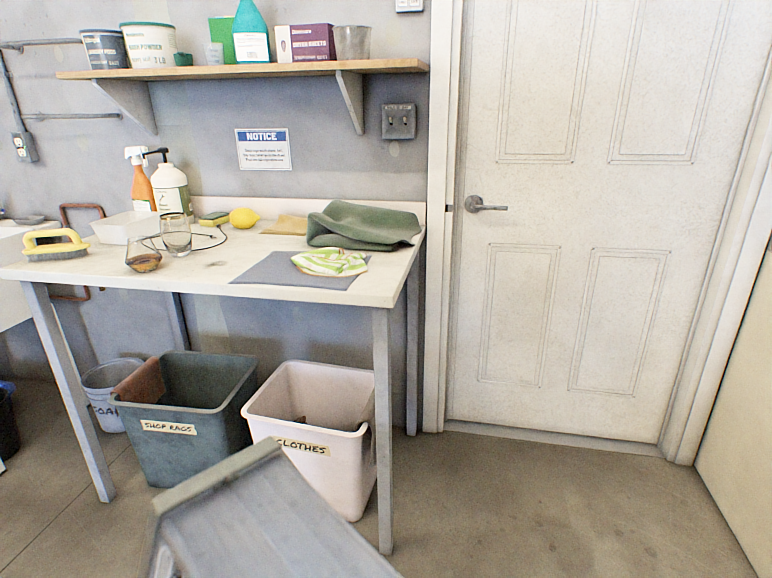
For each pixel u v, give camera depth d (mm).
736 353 1470
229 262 1219
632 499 1551
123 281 1134
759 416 1335
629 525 1457
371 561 574
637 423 1763
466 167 1519
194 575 562
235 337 1917
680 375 1632
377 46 1362
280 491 680
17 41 1475
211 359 1736
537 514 1502
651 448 1767
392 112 1389
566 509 1518
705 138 1342
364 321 1752
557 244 1556
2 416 1732
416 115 1416
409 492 1596
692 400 1592
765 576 1264
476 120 1455
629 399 1729
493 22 1339
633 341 1630
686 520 1471
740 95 1284
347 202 1509
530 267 1602
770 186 1277
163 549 651
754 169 1282
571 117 1395
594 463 1706
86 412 1456
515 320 1694
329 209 1471
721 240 1429
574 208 1498
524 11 1308
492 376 1810
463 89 1427
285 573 562
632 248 1509
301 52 1284
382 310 1045
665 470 1668
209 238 1438
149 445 1538
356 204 1502
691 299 1534
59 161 1756
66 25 1537
